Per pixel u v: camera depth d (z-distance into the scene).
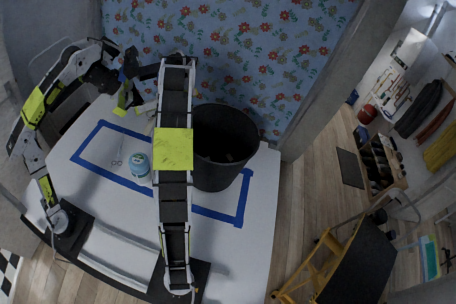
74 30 0.897
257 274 0.637
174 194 0.314
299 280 1.263
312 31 0.620
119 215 0.646
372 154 2.315
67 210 0.546
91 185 0.679
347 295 0.690
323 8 0.544
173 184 0.310
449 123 1.168
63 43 0.856
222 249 0.674
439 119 1.310
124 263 0.542
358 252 0.866
